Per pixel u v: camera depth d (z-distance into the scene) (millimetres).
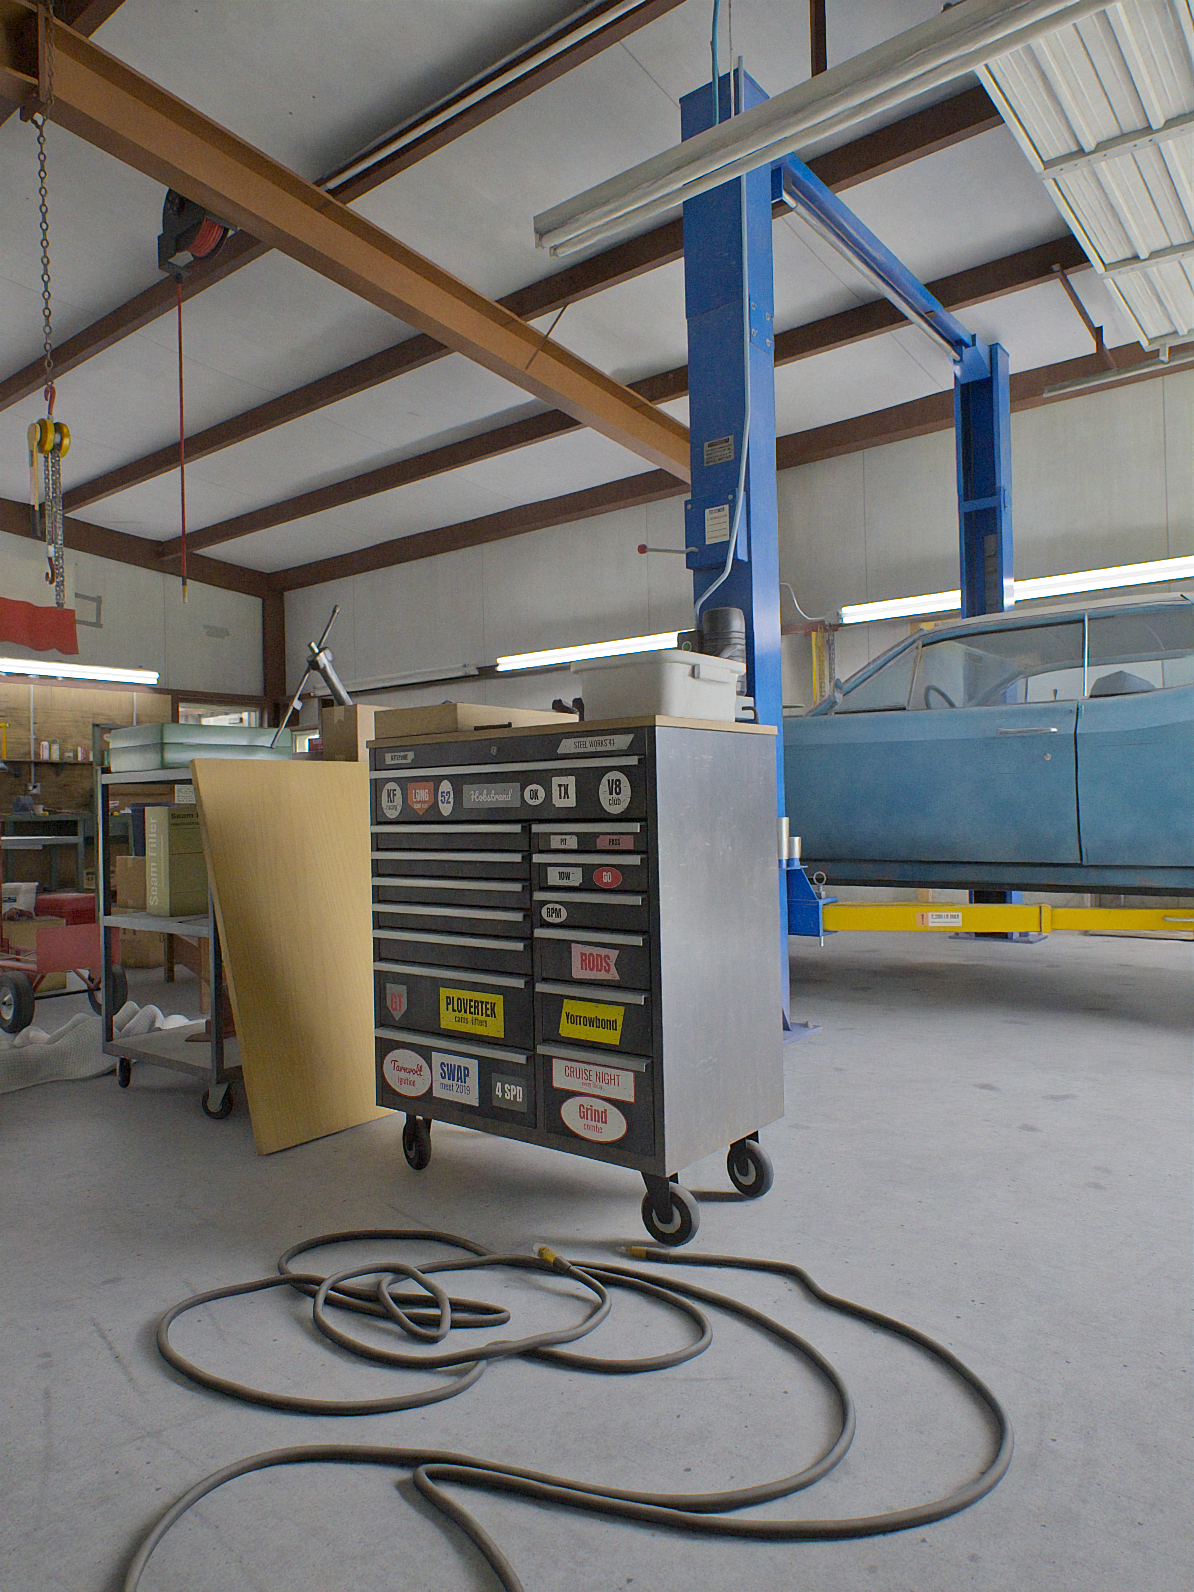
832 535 7776
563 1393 1530
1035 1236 2039
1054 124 3748
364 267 5217
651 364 6761
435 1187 2377
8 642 9777
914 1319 1725
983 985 4774
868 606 7244
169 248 4715
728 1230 2101
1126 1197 2226
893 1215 2158
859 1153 2541
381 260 5305
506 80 4133
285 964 2816
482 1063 2245
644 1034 1975
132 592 10737
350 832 3123
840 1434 1395
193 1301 1821
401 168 4675
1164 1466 1334
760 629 3851
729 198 3861
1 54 3878
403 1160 2565
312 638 11738
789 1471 1341
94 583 10433
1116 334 6209
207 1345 1692
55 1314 1809
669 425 7254
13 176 5070
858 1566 1172
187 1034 3368
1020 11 2433
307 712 11827
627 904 1998
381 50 4208
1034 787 3856
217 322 6368
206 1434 1449
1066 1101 2935
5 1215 2267
